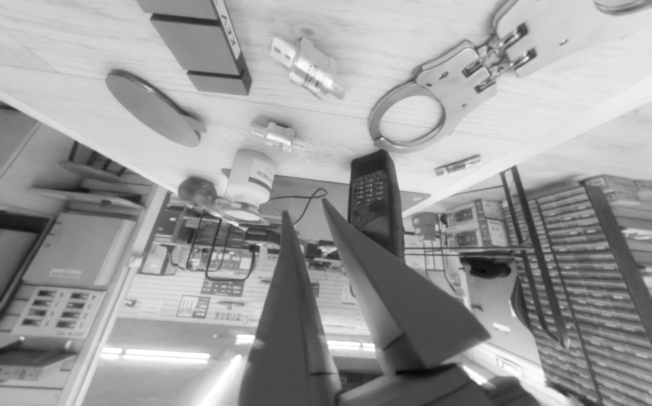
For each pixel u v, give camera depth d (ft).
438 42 0.392
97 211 4.621
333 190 1.189
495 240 6.051
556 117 0.539
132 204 4.399
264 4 0.359
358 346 10.411
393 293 0.176
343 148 0.772
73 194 3.955
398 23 0.368
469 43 0.377
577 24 0.324
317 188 1.182
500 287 8.934
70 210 4.568
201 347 8.646
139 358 7.328
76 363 3.668
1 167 3.578
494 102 0.511
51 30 0.438
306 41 0.375
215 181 1.247
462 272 11.192
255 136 0.749
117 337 8.835
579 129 0.572
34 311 3.824
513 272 8.446
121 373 6.368
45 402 3.451
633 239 4.656
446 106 0.504
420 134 0.654
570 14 0.313
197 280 12.299
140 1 0.326
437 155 0.759
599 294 4.083
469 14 0.346
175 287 12.046
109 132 0.815
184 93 0.577
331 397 0.215
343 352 9.506
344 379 9.459
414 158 0.793
